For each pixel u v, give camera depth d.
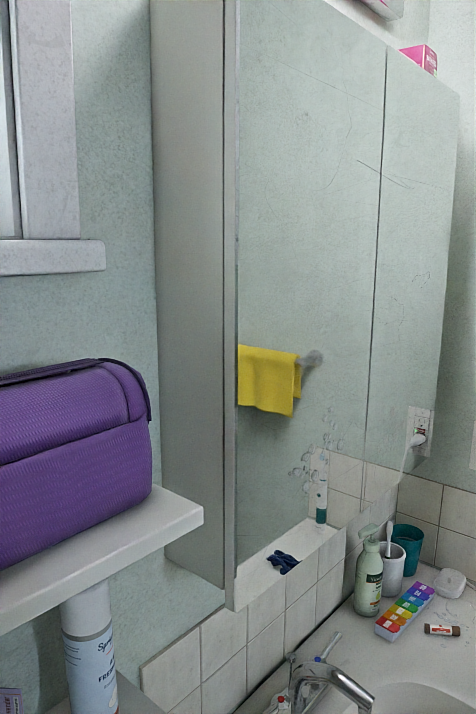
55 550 0.381
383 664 0.923
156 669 0.671
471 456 1.113
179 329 0.567
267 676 0.914
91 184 0.502
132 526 0.416
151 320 0.586
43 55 0.432
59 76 0.446
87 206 0.502
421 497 1.206
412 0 0.955
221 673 0.788
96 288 0.524
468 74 0.994
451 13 0.993
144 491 0.442
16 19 0.410
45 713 0.546
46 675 0.545
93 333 0.530
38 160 0.444
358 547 1.116
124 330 0.559
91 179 0.501
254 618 0.836
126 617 0.625
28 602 0.329
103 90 0.495
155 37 0.519
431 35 1.026
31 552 0.361
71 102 0.458
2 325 0.455
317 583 0.994
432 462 1.181
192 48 0.489
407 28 0.955
